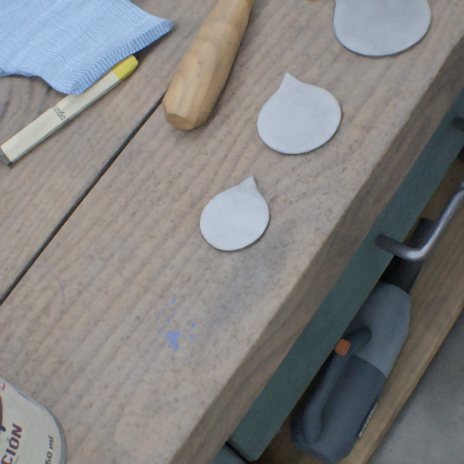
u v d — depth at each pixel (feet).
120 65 1.647
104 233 1.490
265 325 1.312
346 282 1.906
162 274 1.409
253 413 1.787
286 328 1.373
